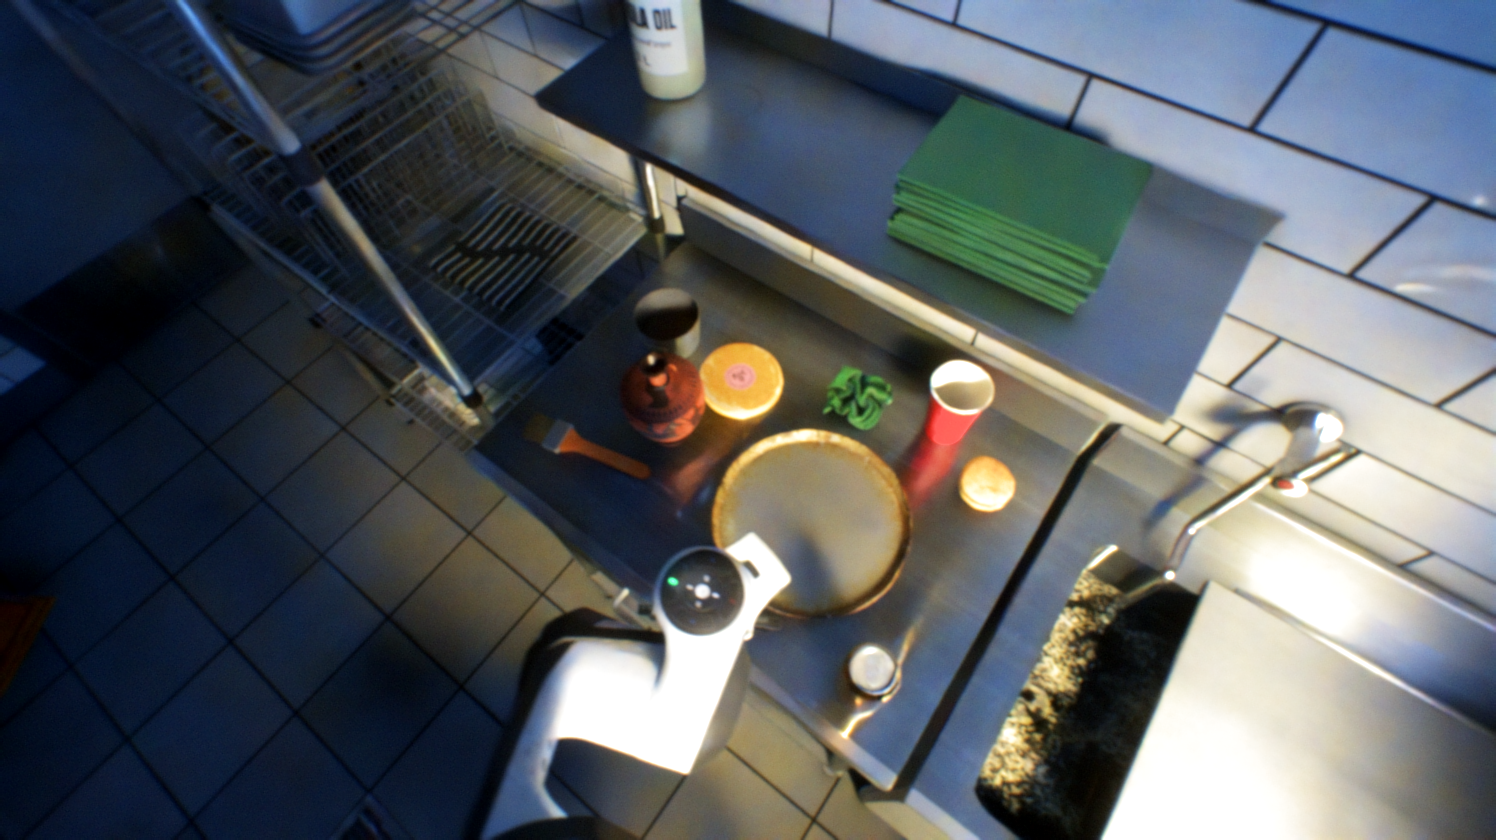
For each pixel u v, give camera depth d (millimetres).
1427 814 827
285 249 1347
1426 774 848
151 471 2157
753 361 1177
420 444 2171
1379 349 708
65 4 867
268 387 2301
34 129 1923
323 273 1266
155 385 2322
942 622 971
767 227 1195
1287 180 648
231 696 1811
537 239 1271
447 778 1697
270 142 694
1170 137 684
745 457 1098
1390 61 543
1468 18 500
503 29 1249
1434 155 568
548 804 426
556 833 397
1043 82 721
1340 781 847
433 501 2073
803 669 946
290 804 1680
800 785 1662
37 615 1839
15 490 2141
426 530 2026
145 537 2046
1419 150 571
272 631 1893
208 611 1927
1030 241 635
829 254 737
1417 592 878
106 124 2044
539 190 1405
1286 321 747
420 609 1909
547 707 509
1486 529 780
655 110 843
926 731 1030
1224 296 671
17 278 2059
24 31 1811
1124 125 703
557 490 1094
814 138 807
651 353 983
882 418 1138
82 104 1978
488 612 1898
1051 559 1010
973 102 710
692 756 543
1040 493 1062
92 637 1902
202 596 1950
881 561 1015
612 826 416
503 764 453
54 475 2163
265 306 2479
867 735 902
